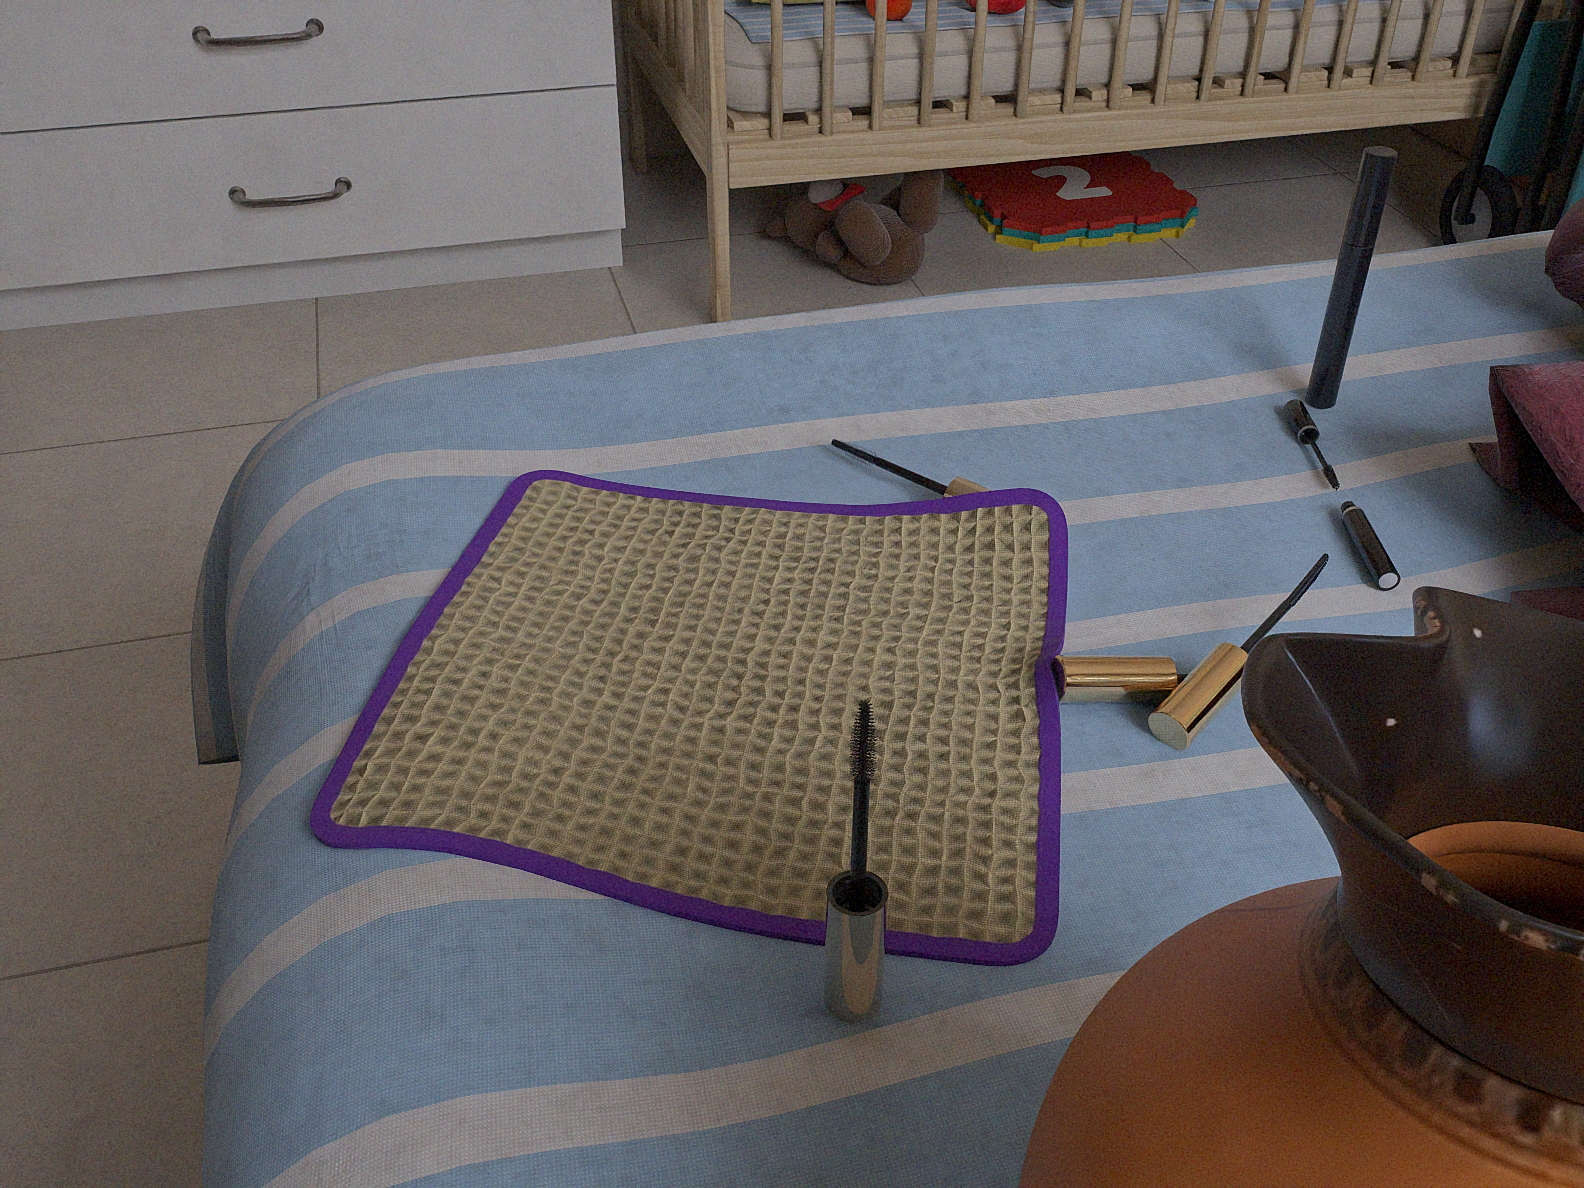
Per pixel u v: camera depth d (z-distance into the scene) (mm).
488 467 687
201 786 1255
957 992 462
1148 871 503
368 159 1869
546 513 665
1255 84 1926
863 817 410
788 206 2105
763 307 2000
